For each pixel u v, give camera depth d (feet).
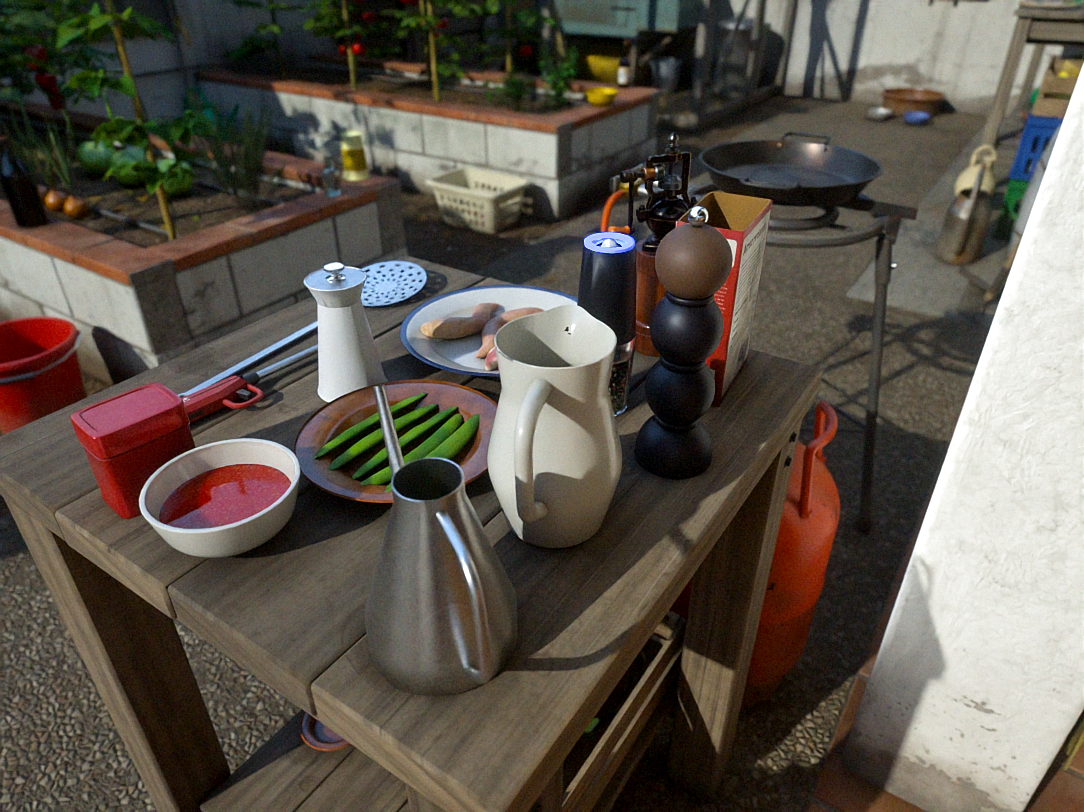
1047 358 2.674
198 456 2.108
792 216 11.939
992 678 3.374
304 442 2.317
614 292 2.292
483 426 2.404
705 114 16.809
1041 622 3.126
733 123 17.493
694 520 2.109
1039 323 2.639
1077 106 2.327
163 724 3.028
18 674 4.676
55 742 4.286
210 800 3.326
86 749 4.249
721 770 3.963
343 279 2.484
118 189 9.047
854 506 6.003
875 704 3.818
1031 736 3.396
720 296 2.401
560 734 1.566
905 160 14.736
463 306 3.177
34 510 2.260
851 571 5.402
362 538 2.050
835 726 4.371
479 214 11.146
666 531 2.071
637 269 2.782
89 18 6.398
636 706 3.381
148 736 2.983
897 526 5.803
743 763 4.170
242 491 2.058
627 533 2.064
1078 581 2.964
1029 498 2.928
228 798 3.333
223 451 2.138
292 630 1.784
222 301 7.177
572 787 2.967
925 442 6.740
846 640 4.883
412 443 2.379
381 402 1.760
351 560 1.979
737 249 2.301
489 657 1.437
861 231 4.553
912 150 15.381
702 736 3.747
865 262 10.315
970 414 2.916
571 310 1.982
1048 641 3.146
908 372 7.790
